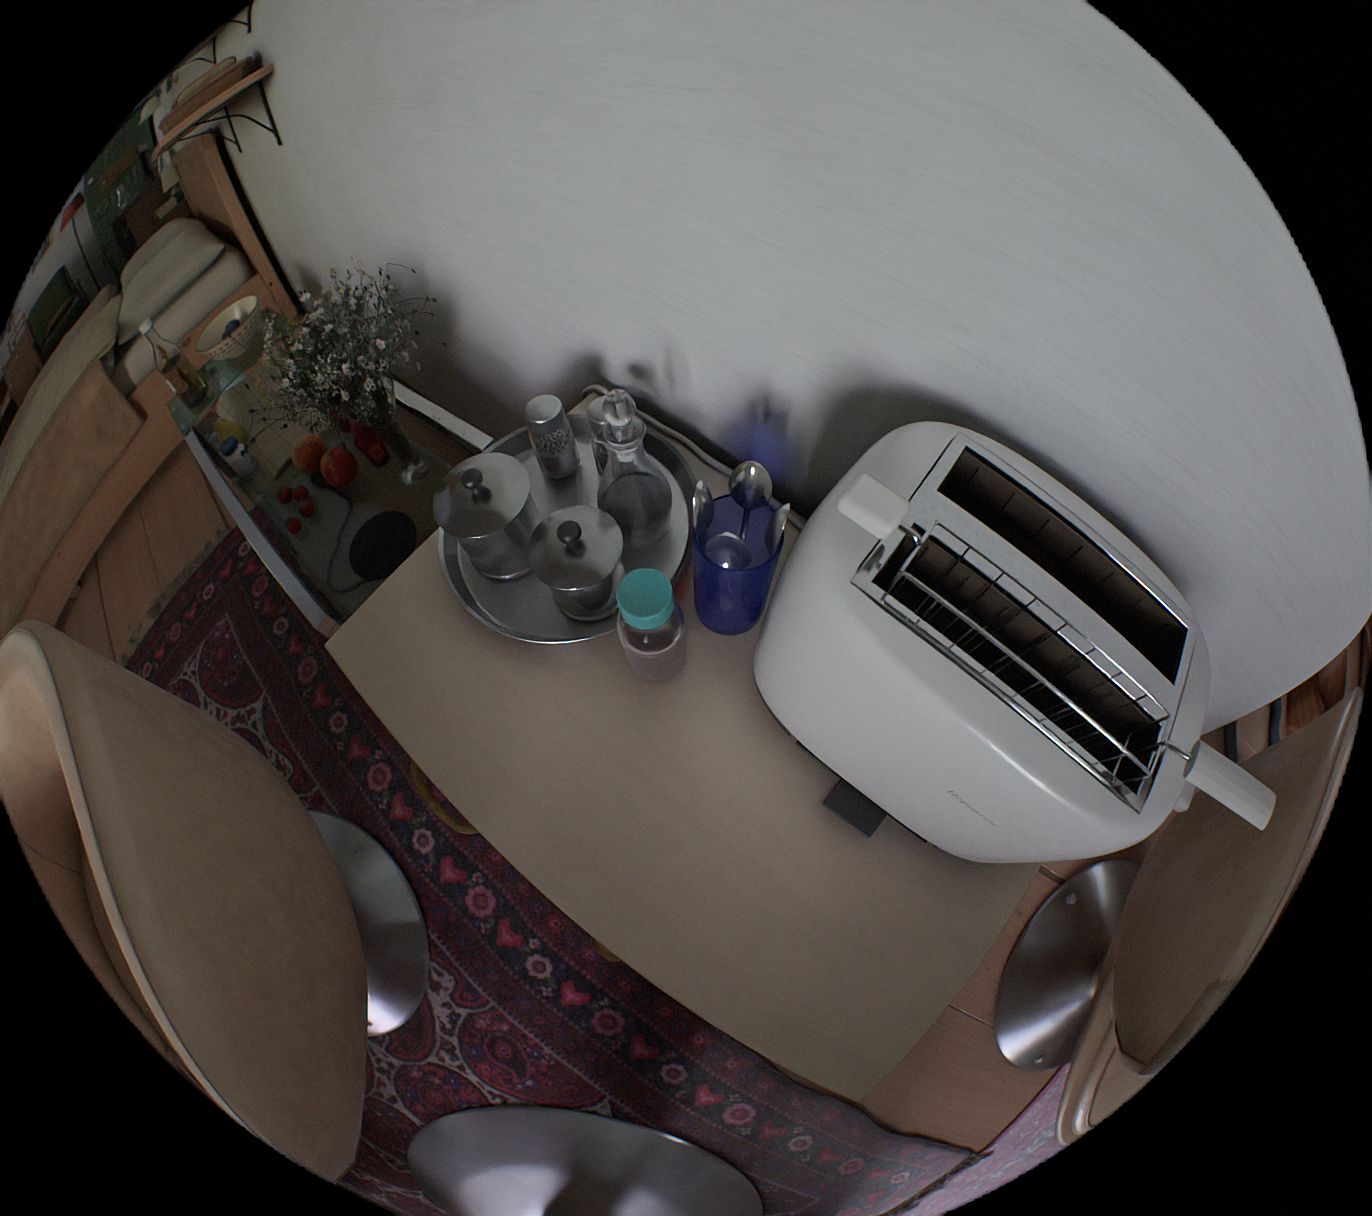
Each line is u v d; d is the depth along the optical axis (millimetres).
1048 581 226
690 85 237
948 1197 287
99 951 229
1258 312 109
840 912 330
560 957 679
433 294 693
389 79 350
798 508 513
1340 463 90
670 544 471
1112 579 238
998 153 168
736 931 329
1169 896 279
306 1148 103
